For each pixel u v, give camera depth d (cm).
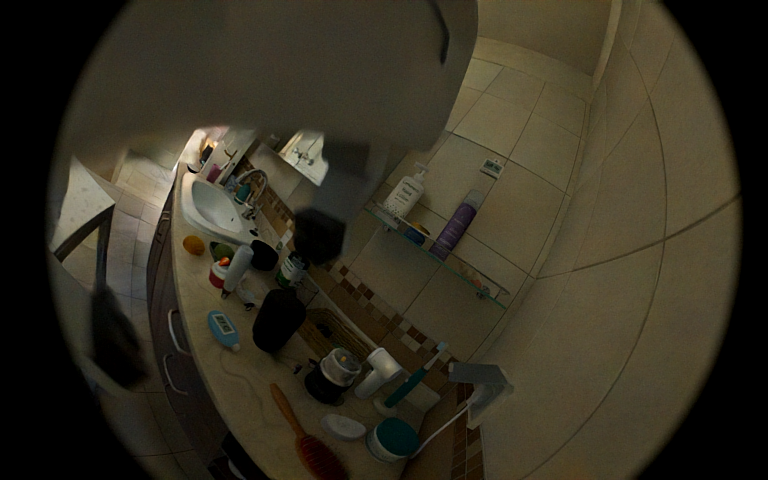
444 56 6.4
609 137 31.1
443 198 68.5
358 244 72.6
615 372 7.3
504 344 41.1
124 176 72.4
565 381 13.5
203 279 35.3
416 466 20.6
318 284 72.5
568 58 66.3
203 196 74.4
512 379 25.4
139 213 81.6
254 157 119.8
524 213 58.4
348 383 33.8
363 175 7.2
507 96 74.2
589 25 34.6
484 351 49.5
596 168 37.2
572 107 62.3
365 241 72.2
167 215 53.8
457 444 20.2
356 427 26.8
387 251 68.6
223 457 16.5
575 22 40.4
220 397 16.1
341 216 7.1
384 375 39.2
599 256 22.3
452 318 55.8
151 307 44.0
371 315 63.8
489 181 65.4
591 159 43.6
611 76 30.0
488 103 75.8
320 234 6.6
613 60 26.1
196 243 38.3
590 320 16.7
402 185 61.9
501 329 50.2
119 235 50.2
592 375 10.1
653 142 11.1
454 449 19.3
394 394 39.7
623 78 20.6
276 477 9.2
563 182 56.3
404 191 61.4
